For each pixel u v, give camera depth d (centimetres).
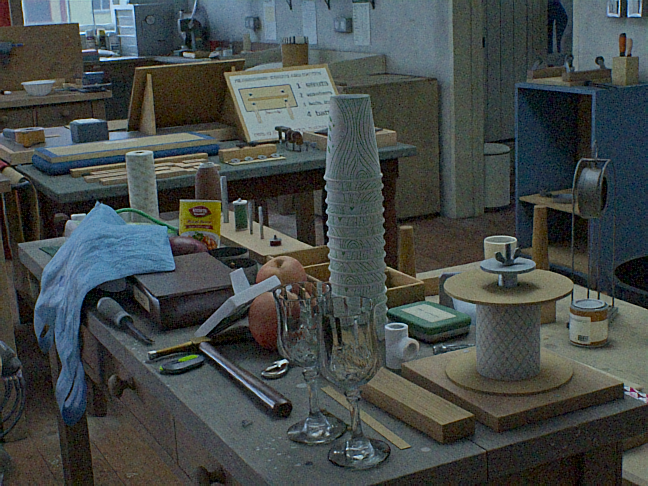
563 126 493.9
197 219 187.1
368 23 659.0
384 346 141.0
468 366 126.1
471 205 607.6
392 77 608.0
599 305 211.5
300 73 415.4
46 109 551.2
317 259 180.3
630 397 120.1
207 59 746.9
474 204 607.2
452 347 136.3
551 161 494.7
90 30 887.4
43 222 375.0
